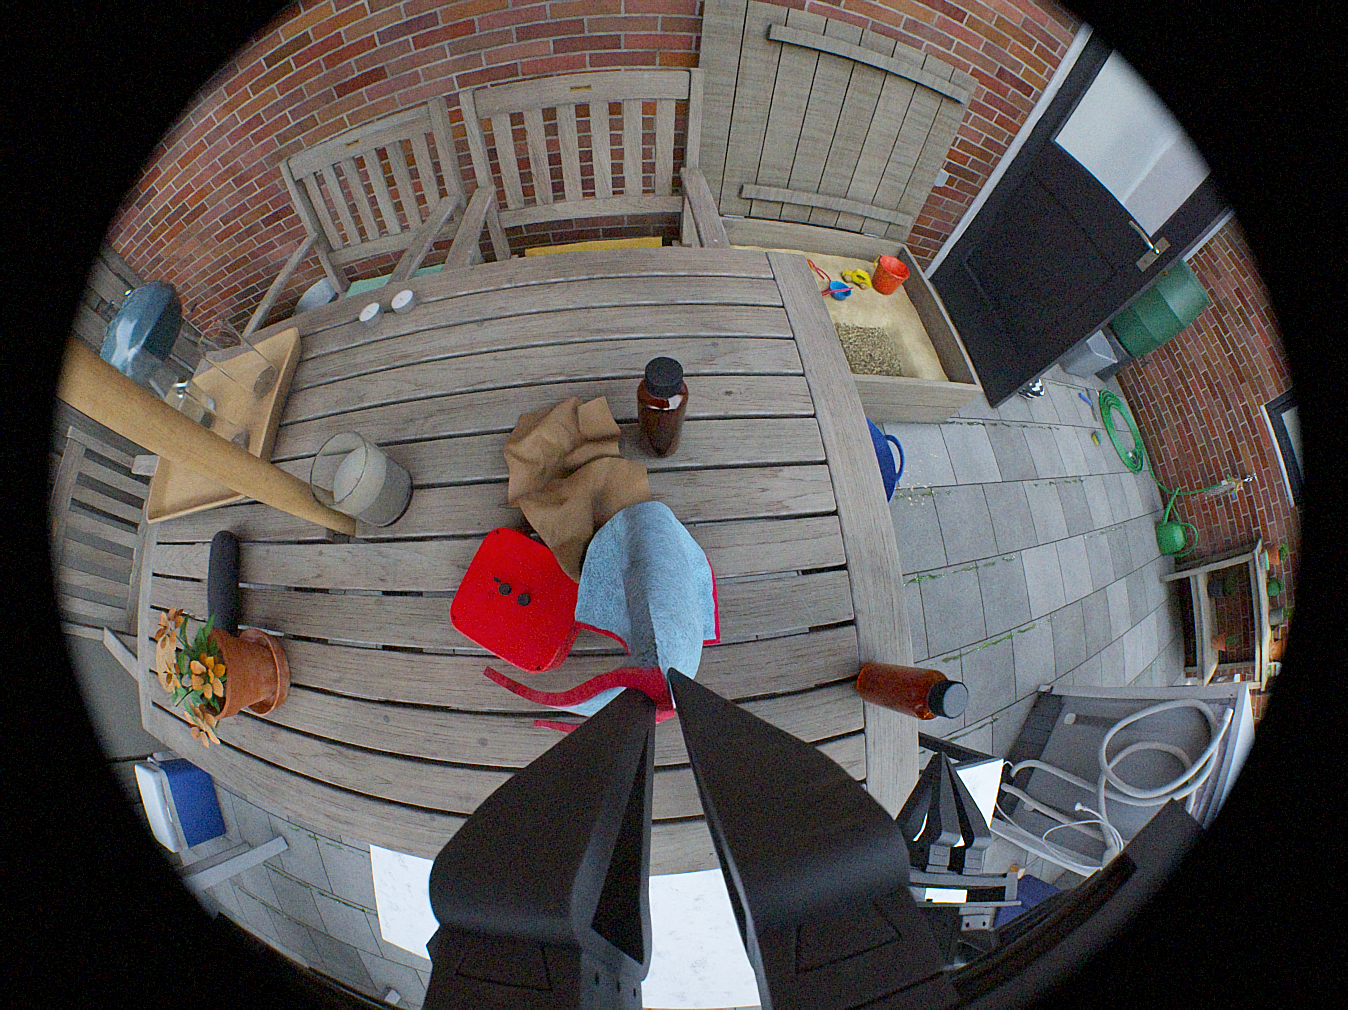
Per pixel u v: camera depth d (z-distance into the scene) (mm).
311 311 453
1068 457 1373
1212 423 918
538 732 311
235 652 221
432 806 271
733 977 292
